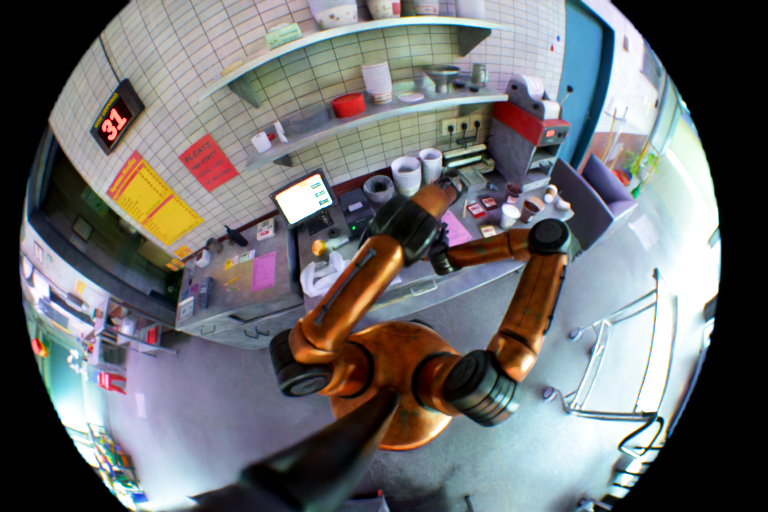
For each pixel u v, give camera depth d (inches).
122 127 12.51
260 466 2.15
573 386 34.97
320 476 2.38
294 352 12.30
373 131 34.00
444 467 34.94
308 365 12.49
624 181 52.72
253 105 22.18
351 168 39.70
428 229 11.35
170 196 29.00
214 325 36.04
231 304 33.43
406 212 11.65
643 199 51.06
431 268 32.62
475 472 31.55
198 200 33.08
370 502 28.26
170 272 87.30
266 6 11.30
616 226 33.98
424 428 14.40
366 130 33.51
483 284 53.61
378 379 17.12
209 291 35.54
